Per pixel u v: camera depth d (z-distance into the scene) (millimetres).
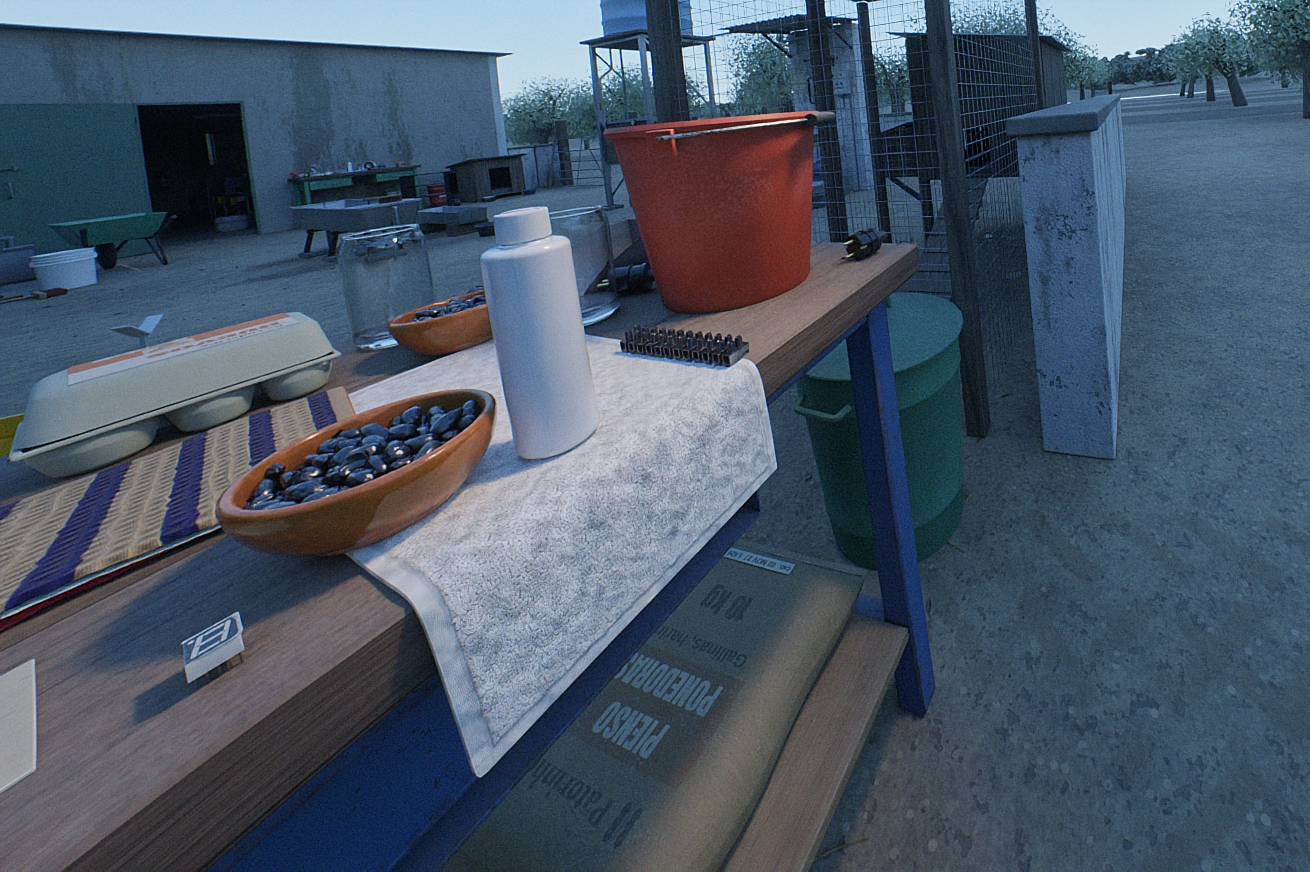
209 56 5704
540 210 301
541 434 284
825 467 976
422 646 189
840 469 949
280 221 6283
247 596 188
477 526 231
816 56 2549
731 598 652
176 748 136
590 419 309
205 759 134
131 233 4138
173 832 129
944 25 1317
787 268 579
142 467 257
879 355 681
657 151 480
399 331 419
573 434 296
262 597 188
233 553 210
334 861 198
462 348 453
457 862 385
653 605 386
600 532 268
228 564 204
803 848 441
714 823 420
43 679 159
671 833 398
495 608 212
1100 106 1509
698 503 334
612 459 289
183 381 306
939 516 1009
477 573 211
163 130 8364
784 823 462
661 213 508
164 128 8379
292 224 6405
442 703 246
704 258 518
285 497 202
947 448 1027
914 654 691
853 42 5934
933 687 731
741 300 538
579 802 415
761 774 480
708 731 484
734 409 376
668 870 379
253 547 186
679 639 592
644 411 338
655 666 556
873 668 630
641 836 392
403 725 228
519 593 223
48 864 117
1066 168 1220
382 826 213
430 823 230
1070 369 1251
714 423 357
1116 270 1897
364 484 206
